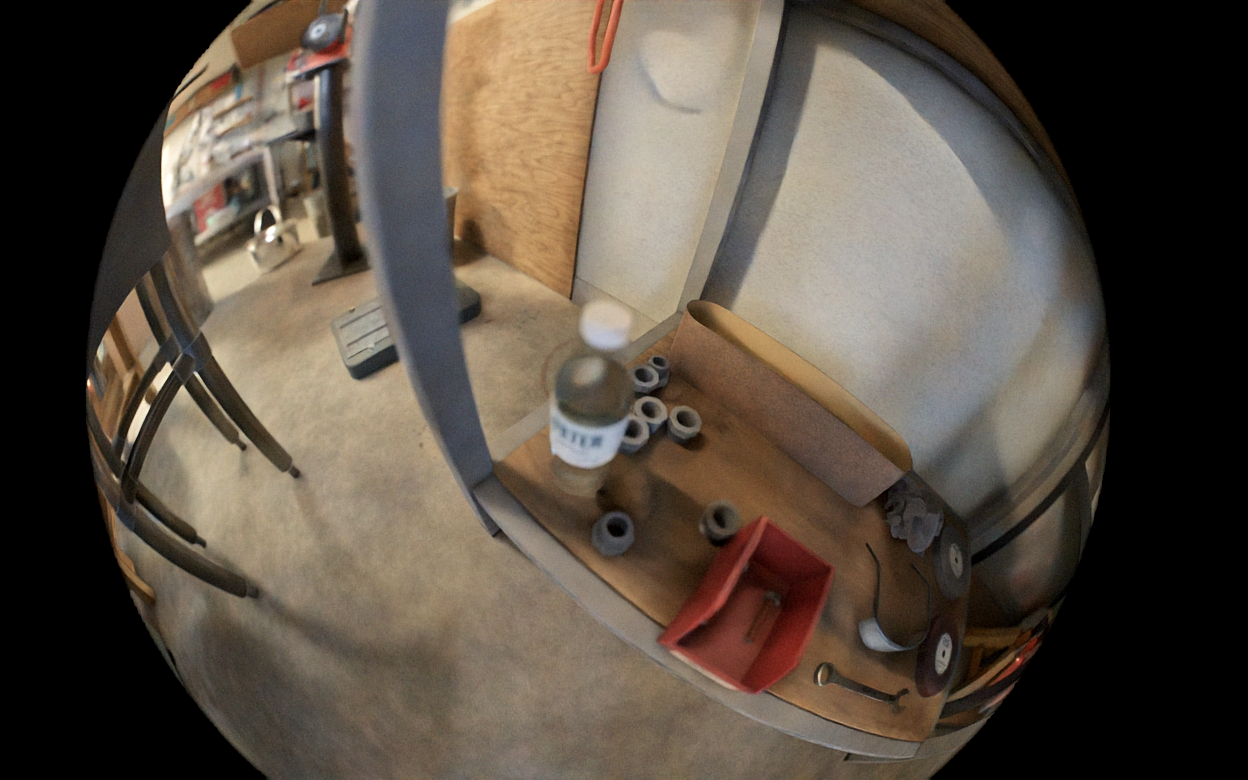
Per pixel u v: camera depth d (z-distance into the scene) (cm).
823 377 37.6
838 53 18.4
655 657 21.3
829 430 32.9
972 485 30.0
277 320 68.8
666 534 30.1
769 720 15.4
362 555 36.1
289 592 26.3
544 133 62.7
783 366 41.6
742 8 21.7
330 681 19.3
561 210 73.6
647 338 53.0
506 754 20.0
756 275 52.0
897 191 26.4
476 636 32.7
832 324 45.8
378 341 62.2
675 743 23.2
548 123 60.2
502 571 40.4
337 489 42.1
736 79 32.8
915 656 15.3
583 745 22.9
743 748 21.1
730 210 43.8
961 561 22.7
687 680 19.7
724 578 21.4
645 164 54.0
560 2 35.2
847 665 18.0
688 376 45.5
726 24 25.8
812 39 19.4
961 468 32.1
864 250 35.6
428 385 19.0
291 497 37.7
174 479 22.6
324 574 31.4
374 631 28.5
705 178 48.2
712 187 48.4
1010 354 18.9
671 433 37.8
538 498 31.1
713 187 48.3
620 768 20.1
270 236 82.0
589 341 19.3
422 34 5.8
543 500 31.0
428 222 12.8
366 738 14.5
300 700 13.4
